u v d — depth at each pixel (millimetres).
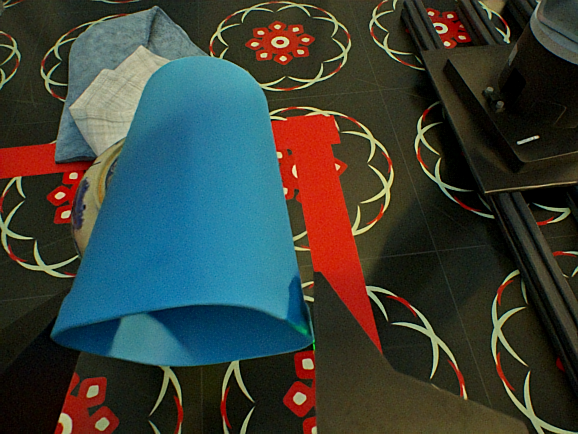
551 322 294
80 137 386
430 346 294
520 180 339
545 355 290
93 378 286
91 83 401
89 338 119
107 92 380
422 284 319
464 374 284
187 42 456
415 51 470
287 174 379
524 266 317
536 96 338
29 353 99
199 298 87
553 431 265
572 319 286
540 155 333
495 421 72
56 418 108
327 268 328
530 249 311
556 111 337
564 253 332
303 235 344
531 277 312
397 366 287
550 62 314
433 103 425
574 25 306
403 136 401
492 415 73
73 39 492
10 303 317
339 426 73
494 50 405
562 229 343
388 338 298
